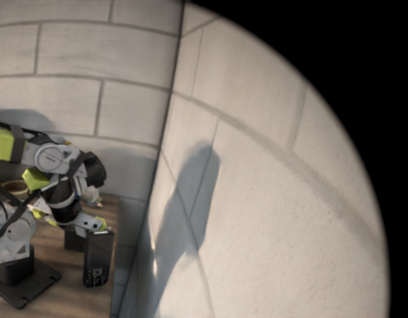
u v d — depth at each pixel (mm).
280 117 161
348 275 100
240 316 239
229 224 286
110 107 704
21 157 400
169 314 494
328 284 120
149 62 575
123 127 746
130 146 788
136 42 531
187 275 425
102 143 794
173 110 615
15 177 913
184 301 421
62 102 707
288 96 139
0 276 564
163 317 532
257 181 220
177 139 567
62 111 729
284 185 173
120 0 420
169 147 652
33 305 551
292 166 160
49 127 772
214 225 333
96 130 767
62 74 639
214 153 336
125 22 482
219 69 282
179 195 535
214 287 313
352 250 97
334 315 111
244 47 188
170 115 652
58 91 680
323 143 111
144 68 592
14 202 452
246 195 245
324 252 125
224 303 279
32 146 399
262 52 154
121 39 530
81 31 522
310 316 135
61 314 542
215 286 311
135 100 675
